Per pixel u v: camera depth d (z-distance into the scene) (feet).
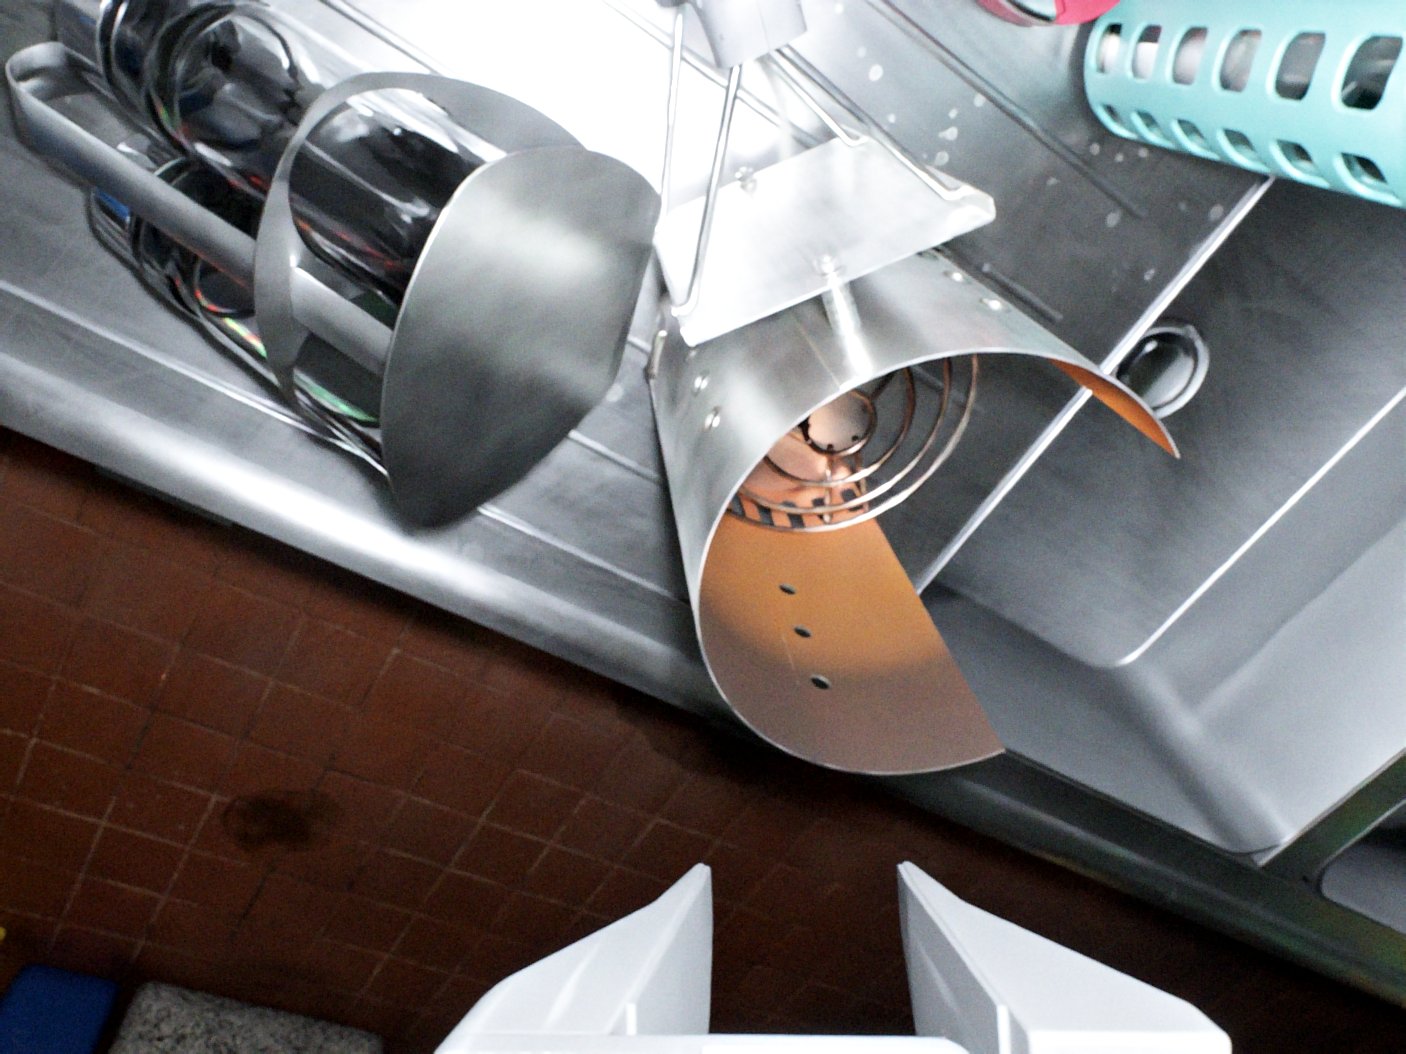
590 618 1.738
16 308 1.354
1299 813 2.325
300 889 6.122
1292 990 8.031
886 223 0.914
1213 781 2.528
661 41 1.268
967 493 1.703
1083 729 2.439
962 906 0.470
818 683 1.891
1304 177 1.008
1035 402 1.619
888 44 1.300
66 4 0.988
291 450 1.512
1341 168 0.922
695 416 1.037
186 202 0.991
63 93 1.185
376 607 5.030
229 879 6.007
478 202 0.822
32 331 1.373
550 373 1.104
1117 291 1.527
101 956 6.271
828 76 1.314
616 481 1.617
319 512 1.548
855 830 6.382
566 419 1.208
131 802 5.582
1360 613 2.401
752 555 1.414
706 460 0.944
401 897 6.265
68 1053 5.907
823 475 1.652
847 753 1.068
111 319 1.388
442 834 5.990
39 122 1.059
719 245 1.078
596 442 1.574
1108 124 1.346
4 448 4.362
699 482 0.946
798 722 1.082
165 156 1.132
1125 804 2.188
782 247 0.980
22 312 1.358
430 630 5.145
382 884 6.179
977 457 1.665
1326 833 2.322
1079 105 1.368
